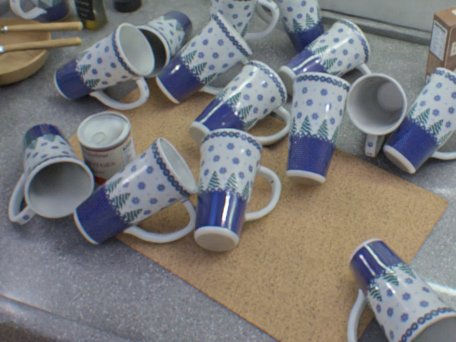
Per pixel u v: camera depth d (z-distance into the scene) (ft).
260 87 3.895
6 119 4.056
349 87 3.720
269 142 3.884
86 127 3.497
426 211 3.573
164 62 4.307
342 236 3.444
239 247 3.385
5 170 3.753
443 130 3.673
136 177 3.248
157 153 3.248
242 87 3.874
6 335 3.040
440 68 3.779
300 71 4.112
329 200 3.618
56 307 3.131
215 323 3.083
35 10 4.601
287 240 3.421
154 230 3.454
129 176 3.263
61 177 3.649
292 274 3.272
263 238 3.428
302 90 3.665
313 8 4.333
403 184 3.710
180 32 4.359
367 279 3.033
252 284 3.228
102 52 3.929
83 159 3.812
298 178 3.575
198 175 3.736
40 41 4.263
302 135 3.575
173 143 3.916
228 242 3.253
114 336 2.922
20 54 4.495
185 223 3.490
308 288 3.216
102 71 3.949
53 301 3.154
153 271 3.283
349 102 3.703
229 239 3.231
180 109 4.132
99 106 4.154
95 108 4.140
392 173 3.780
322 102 3.615
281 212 3.553
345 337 3.032
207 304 3.154
